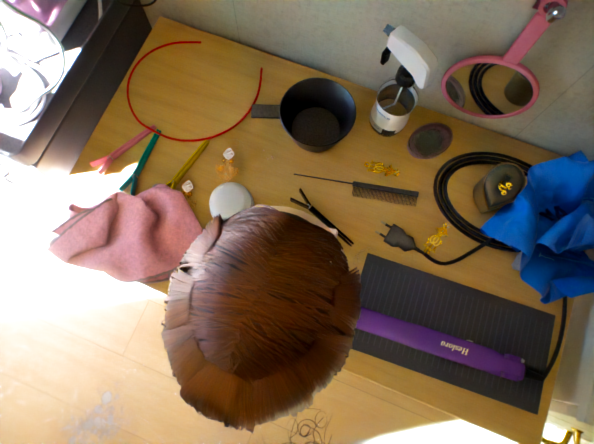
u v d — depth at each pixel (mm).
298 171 727
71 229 674
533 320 655
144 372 1366
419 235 696
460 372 637
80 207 695
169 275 678
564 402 648
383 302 664
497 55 605
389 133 722
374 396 1342
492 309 660
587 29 516
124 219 680
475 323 655
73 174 728
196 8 770
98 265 669
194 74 778
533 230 627
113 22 732
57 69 717
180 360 311
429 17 590
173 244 688
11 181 1106
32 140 656
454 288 669
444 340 612
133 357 1378
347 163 730
